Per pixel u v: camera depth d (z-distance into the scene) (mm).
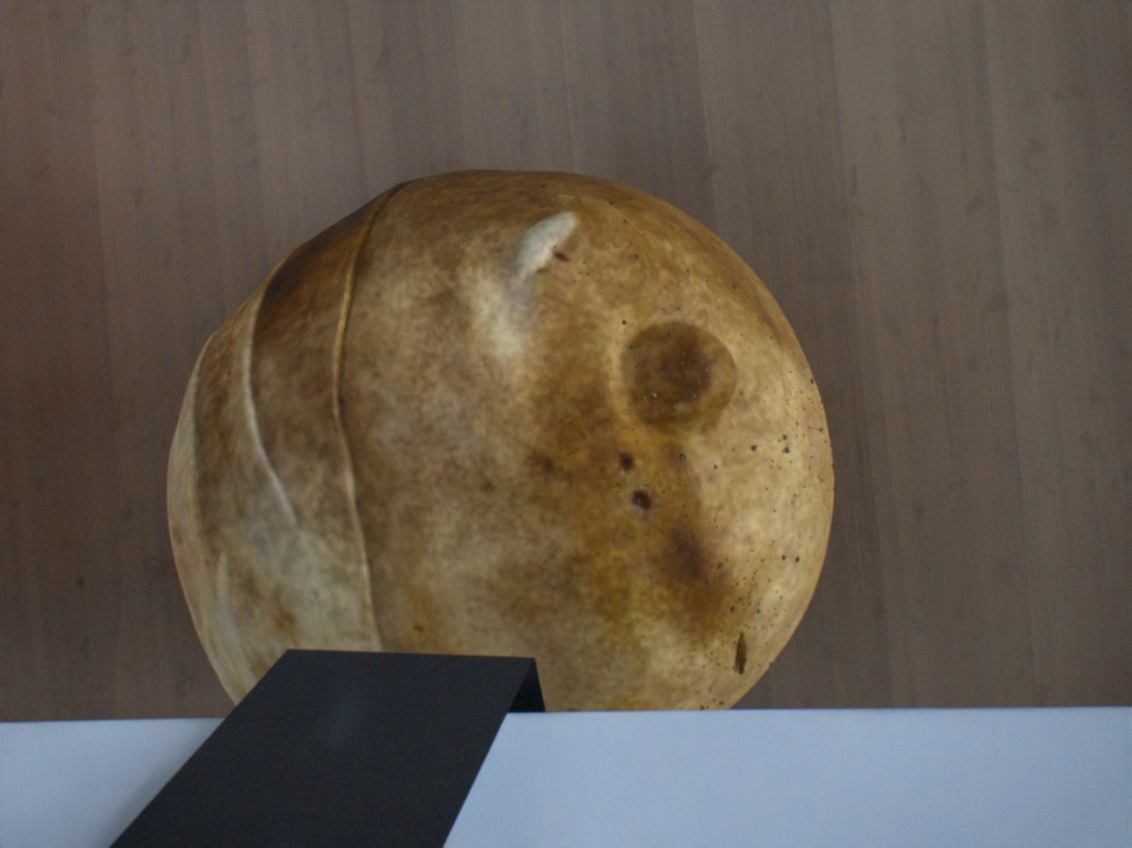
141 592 214
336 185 204
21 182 220
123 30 214
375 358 153
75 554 218
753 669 159
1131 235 171
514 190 161
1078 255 173
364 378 153
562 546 148
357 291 157
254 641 159
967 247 177
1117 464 172
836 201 182
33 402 220
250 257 208
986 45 176
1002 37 176
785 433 156
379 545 151
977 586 177
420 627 150
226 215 209
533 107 194
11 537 221
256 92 207
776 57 184
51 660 220
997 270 176
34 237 219
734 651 155
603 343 150
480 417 149
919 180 179
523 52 195
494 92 196
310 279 162
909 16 179
